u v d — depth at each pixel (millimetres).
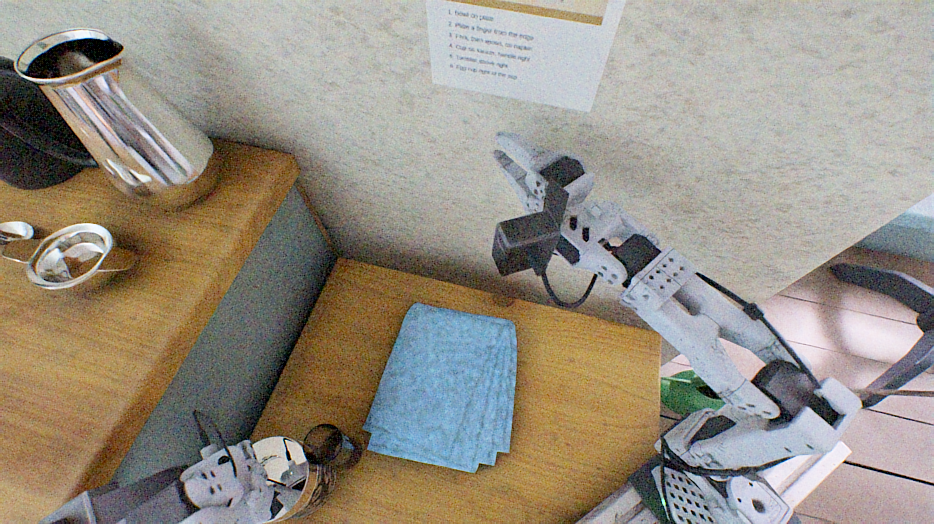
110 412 339
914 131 313
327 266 665
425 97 400
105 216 436
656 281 301
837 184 370
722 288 321
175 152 394
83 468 319
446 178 497
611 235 335
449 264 688
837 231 417
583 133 390
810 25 271
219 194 454
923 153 326
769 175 379
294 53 393
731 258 495
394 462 506
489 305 614
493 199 510
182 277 402
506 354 552
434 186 517
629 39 306
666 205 445
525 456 513
